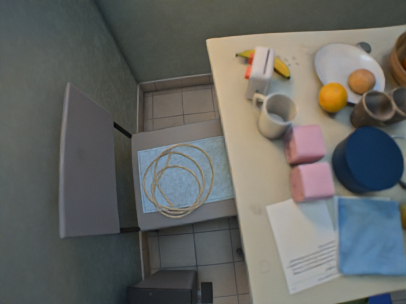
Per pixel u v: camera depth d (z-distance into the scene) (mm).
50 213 461
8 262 336
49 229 449
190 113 1381
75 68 623
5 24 378
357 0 868
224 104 556
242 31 1026
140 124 1307
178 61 1200
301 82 570
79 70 647
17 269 350
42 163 455
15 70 392
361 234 440
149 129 1359
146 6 828
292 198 480
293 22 980
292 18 956
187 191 781
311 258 439
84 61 680
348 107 544
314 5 886
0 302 315
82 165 496
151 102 1417
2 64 364
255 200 483
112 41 939
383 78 548
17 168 381
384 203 460
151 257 1136
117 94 982
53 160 497
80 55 654
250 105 553
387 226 441
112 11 822
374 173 416
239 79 578
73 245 529
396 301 1007
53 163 496
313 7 896
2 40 369
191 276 949
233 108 552
